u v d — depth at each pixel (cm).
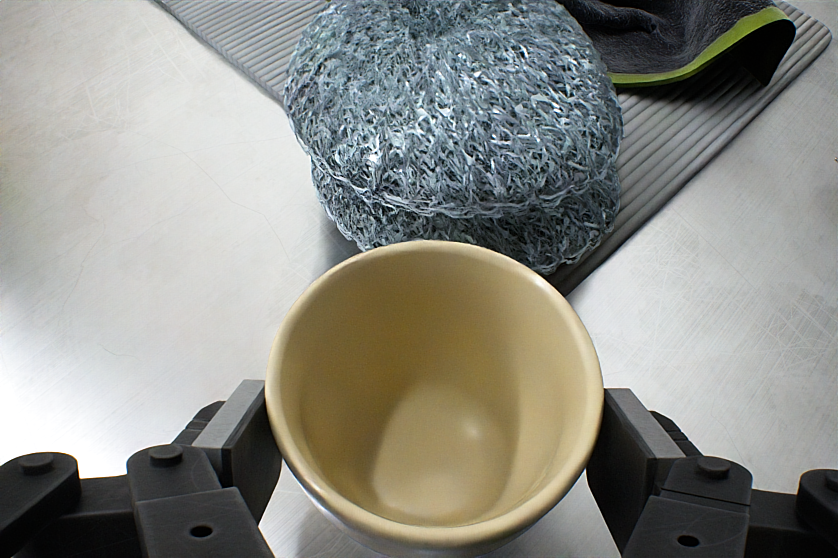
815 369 19.6
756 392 19.1
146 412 18.3
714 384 19.2
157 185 23.1
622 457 11.6
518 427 16.5
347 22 19.1
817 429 18.4
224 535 6.9
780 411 18.8
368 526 11.3
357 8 19.4
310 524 16.7
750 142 25.2
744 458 17.9
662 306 20.8
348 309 15.0
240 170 23.5
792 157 24.9
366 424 17.5
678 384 19.2
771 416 18.7
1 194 22.7
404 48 18.4
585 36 19.8
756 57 26.3
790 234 22.6
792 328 20.4
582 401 13.0
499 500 16.0
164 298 20.4
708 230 22.6
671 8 28.3
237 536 6.9
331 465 15.6
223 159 23.8
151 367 19.1
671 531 7.1
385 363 17.2
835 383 19.3
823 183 24.1
